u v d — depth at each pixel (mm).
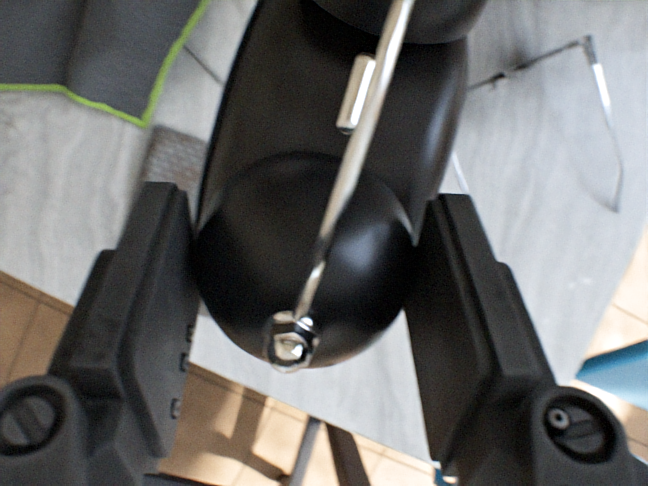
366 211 81
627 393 535
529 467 55
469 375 65
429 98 99
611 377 514
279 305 77
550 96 398
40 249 368
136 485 67
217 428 1147
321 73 97
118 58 338
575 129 403
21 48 349
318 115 97
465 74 106
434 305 83
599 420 59
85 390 60
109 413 60
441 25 88
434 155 100
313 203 78
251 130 98
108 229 372
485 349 63
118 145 367
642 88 406
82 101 351
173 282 79
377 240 80
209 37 368
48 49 353
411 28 87
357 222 79
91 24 334
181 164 369
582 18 395
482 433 64
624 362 475
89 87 347
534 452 54
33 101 358
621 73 403
